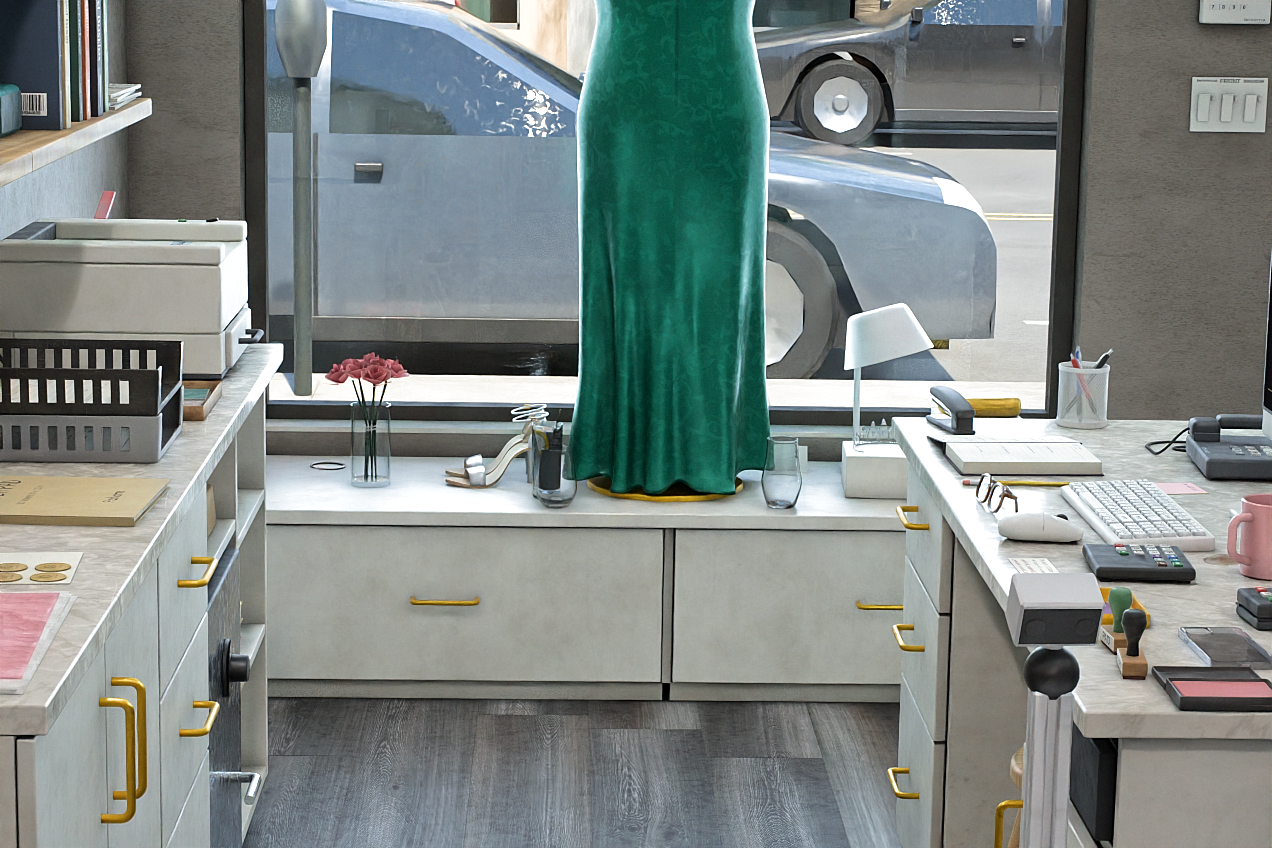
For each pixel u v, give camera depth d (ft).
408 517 18.123
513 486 18.953
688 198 18.247
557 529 18.214
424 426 20.004
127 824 10.304
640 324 18.444
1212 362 20.020
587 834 15.794
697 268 18.368
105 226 15.074
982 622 13.470
